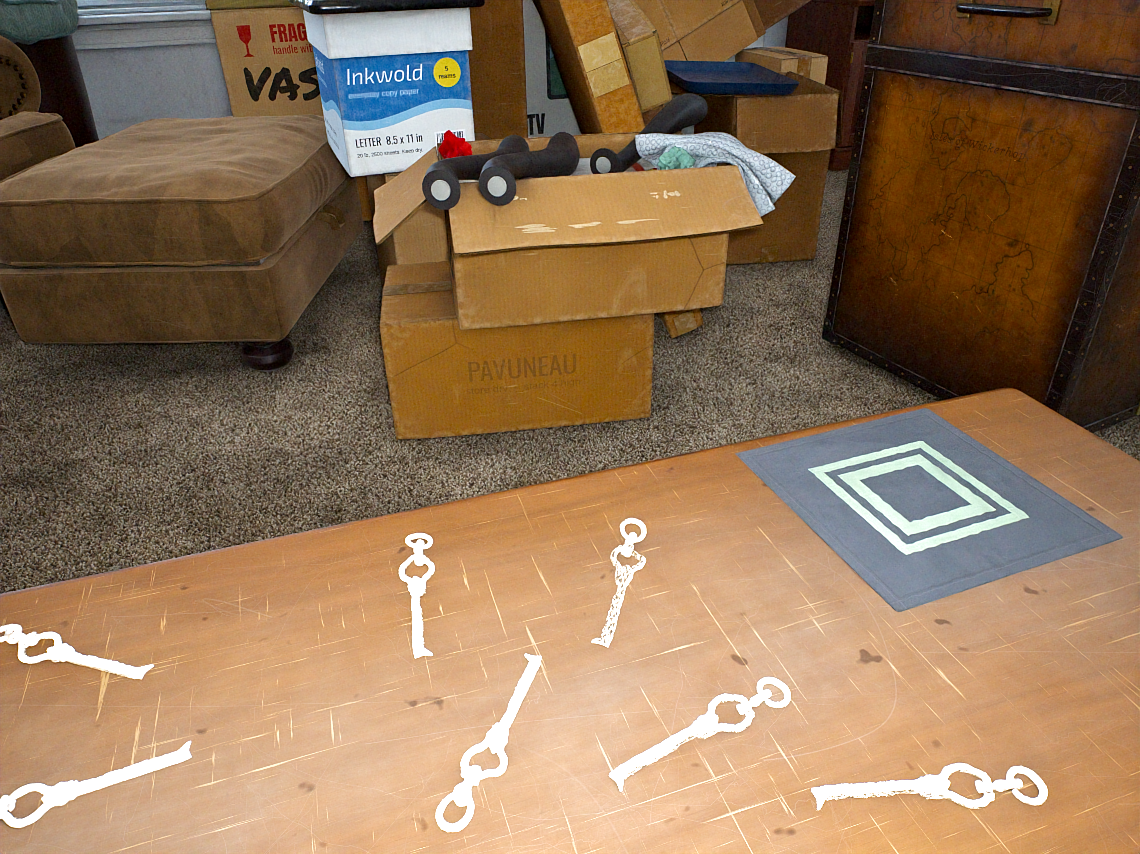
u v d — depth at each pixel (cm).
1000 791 44.8
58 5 217.9
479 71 200.7
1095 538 63.7
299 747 48.5
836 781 46.0
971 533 64.5
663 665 53.5
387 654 54.7
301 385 170.5
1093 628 55.7
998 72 128.9
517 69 201.6
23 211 152.3
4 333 195.3
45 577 119.6
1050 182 126.2
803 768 46.7
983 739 48.2
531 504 68.9
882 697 51.0
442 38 156.8
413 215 170.7
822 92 216.2
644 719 49.9
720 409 159.3
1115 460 73.2
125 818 44.7
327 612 58.2
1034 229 130.5
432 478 140.9
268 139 184.5
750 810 44.6
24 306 163.0
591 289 134.8
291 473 142.3
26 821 44.2
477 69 200.4
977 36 130.8
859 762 47.0
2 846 43.4
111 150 177.4
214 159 166.3
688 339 186.9
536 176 126.4
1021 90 126.2
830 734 48.7
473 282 130.6
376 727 49.7
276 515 131.9
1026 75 125.0
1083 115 119.3
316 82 243.8
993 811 44.3
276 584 60.9
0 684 53.0
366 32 151.4
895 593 58.8
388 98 158.8
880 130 152.4
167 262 157.8
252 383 171.4
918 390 164.2
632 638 55.6
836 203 277.9
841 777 46.2
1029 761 46.9
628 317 144.4
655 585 60.1
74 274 159.6
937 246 147.7
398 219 125.8
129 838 43.7
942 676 52.3
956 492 69.2
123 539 127.0
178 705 51.3
